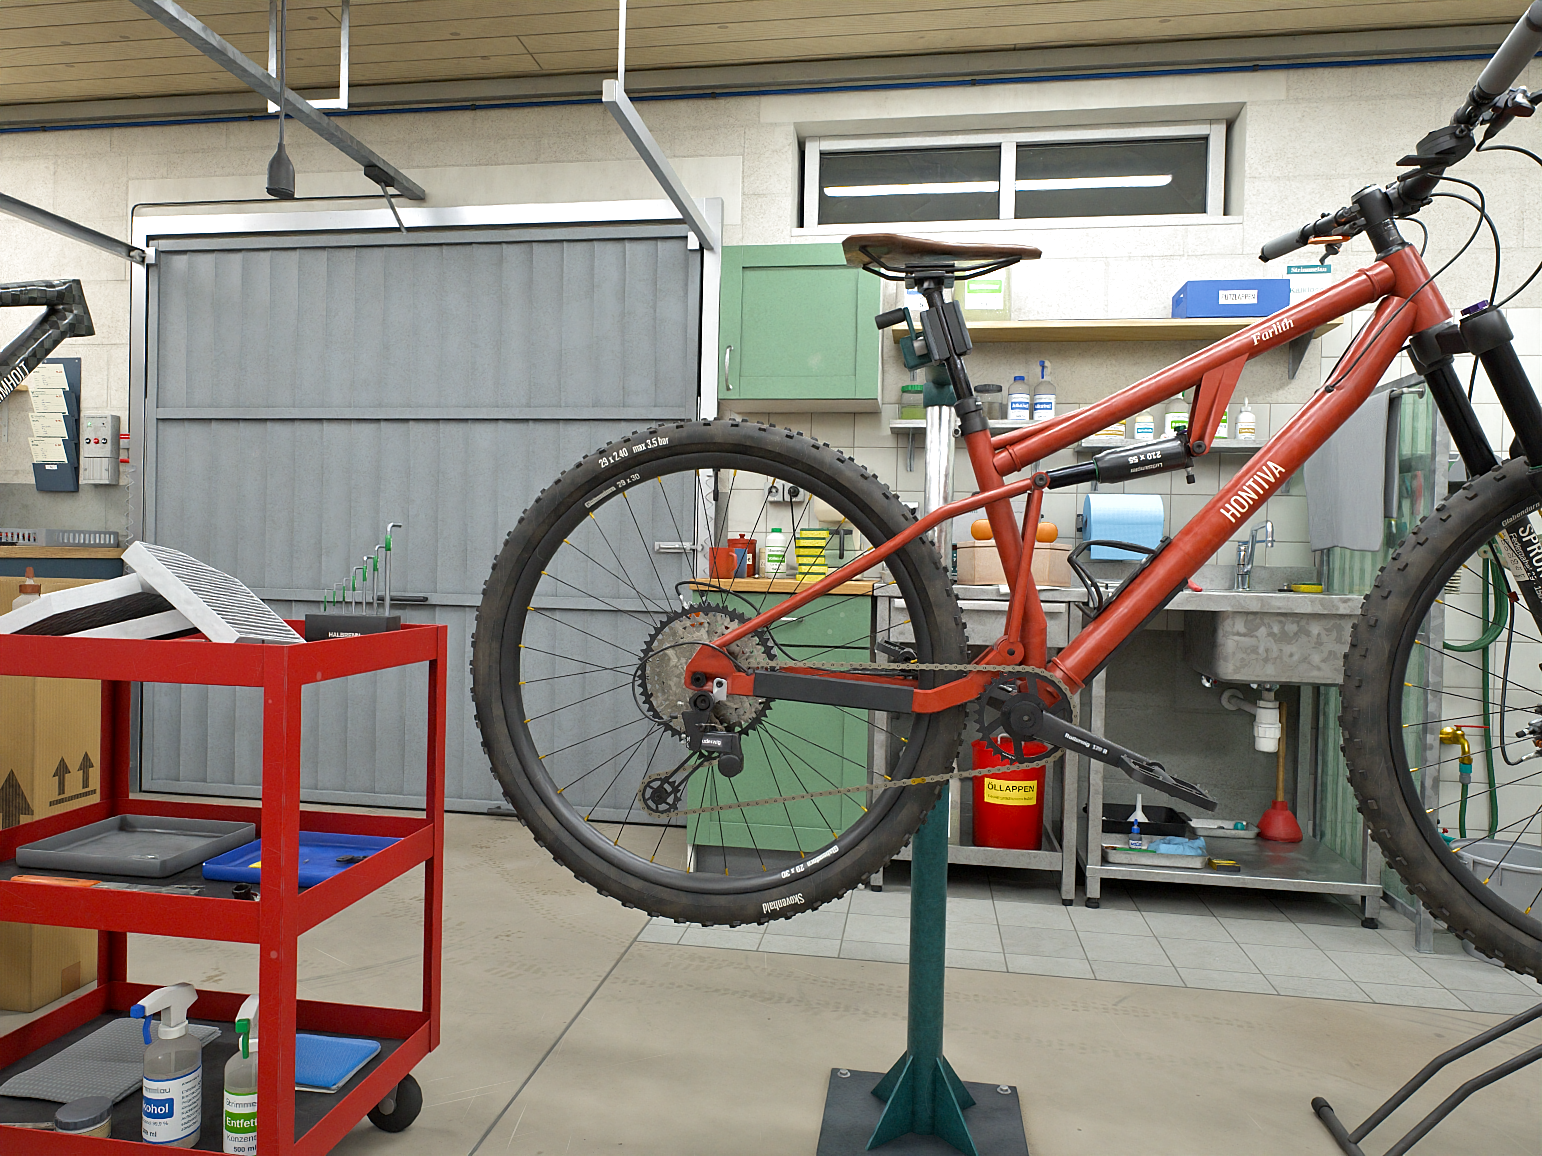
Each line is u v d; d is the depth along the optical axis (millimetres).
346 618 1663
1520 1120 1806
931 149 3657
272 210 3898
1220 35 3318
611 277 3666
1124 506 3225
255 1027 1371
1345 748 1348
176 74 3762
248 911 1302
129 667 1325
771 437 1434
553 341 3703
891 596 2978
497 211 3708
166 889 1470
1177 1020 2175
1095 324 3206
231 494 3913
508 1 3211
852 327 3255
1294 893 3053
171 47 3558
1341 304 1324
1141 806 3326
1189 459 1367
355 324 3816
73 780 2177
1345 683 1344
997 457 1400
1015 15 3226
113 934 1824
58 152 4042
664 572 3646
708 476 3595
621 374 3661
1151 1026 2144
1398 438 2724
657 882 1481
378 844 1693
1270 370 3342
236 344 3903
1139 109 3421
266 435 3883
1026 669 1361
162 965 2340
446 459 3773
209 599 1409
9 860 1603
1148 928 2728
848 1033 2081
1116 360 3417
